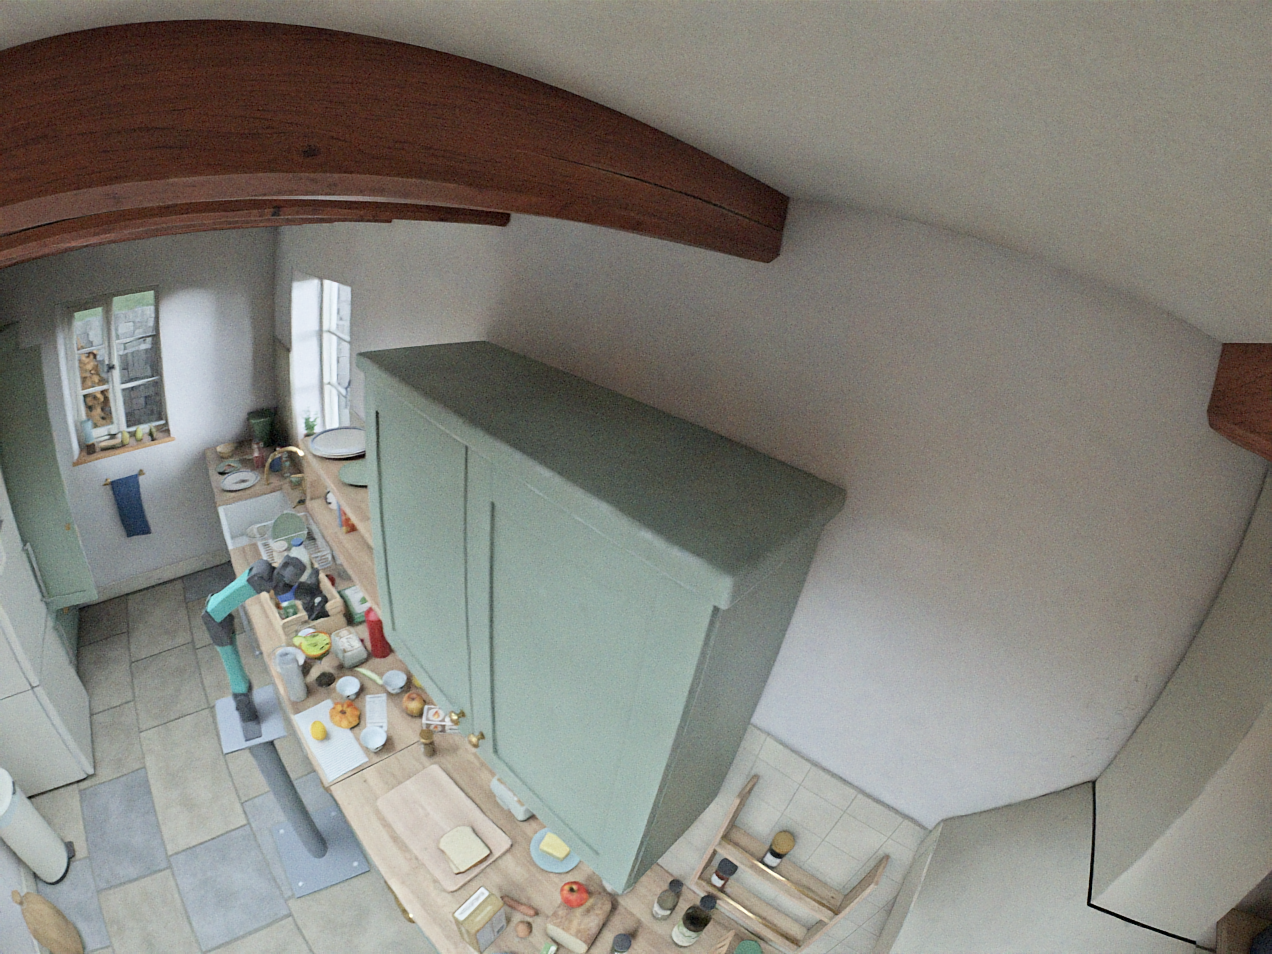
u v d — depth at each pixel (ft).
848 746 2.481
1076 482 1.566
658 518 1.680
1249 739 0.603
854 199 1.755
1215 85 0.181
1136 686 1.415
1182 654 1.251
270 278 9.083
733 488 2.002
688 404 2.757
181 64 0.444
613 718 2.068
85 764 3.956
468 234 3.795
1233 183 0.300
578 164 1.231
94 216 1.305
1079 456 1.542
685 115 1.191
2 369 3.146
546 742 2.510
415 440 2.702
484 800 4.254
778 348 2.350
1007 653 1.851
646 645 1.835
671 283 2.664
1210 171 0.327
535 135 1.096
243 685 3.876
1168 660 1.302
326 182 0.795
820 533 2.324
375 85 0.761
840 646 2.428
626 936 3.035
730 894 3.113
